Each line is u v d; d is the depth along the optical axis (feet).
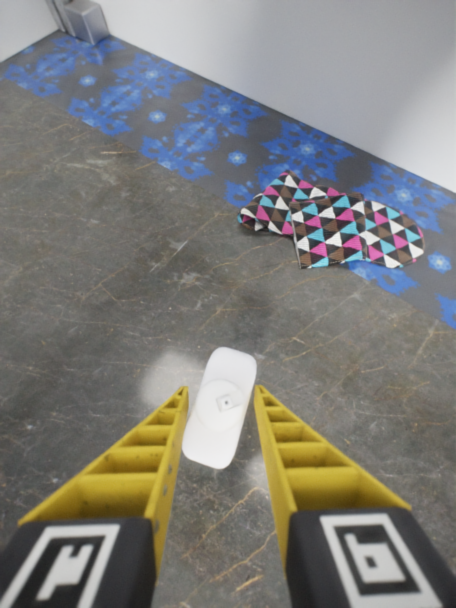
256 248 0.911
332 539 0.204
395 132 0.979
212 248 0.908
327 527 0.213
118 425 0.704
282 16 0.900
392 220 0.958
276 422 0.393
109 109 1.160
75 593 0.171
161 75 1.253
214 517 0.636
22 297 0.830
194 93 1.210
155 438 0.343
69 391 0.732
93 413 0.713
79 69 1.258
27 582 0.176
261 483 0.663
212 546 0.616
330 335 0.804
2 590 0.173
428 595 0.172
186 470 0.670
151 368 0.759
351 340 0.800
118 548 0.197
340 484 0.273
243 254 0.902
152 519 0.222
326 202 0.946
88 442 0.688
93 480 0.258
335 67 0.927
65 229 0.925
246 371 0.467
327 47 0.896
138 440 0.341
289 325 0.813
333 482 0.272
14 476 0.658
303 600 0.188
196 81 1.242
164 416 0.381
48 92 1.194
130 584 0.178
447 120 0.867
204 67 1.211
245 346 0.787
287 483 0.255
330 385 0.751
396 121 0.950
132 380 0.746
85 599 0.168
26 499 0.641
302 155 1.081
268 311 0.829
